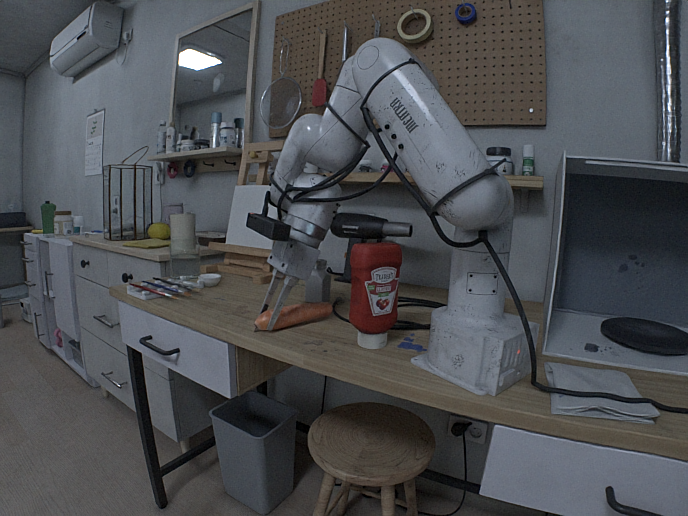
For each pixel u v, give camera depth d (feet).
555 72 2.688
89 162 6.864
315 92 3.705
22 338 6.606
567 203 2.457
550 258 2.440
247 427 3.839
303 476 3.886
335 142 1.815
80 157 7.167
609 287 2.372
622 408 1.162
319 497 2.514
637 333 1.838
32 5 5.966
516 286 3.067
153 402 3.807
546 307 2.096
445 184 1.210
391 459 2.324
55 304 5.355
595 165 1.754
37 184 9.133
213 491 3.487
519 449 1.272
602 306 2.407
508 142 2.969
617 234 2.311
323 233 2.000
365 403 3.061
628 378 1.404
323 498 2.497
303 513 3.314
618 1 2.319
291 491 3.588
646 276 2.227
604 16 2.399
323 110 3.784
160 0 5.253
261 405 3.784
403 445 2.482
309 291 2.656
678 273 2.104
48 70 8.324
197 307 2.392
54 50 6.442
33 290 6.114
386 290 1.830
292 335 1.993
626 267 2.295
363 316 1.787
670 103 2.058
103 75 6.406
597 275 2.410
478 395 1.389
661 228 2.143
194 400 3.855
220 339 2.053
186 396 3.752
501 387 1.397
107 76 6.309
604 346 1.829
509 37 2.780
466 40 2.968
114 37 5.875
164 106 5.303
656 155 2.372
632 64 2.358
